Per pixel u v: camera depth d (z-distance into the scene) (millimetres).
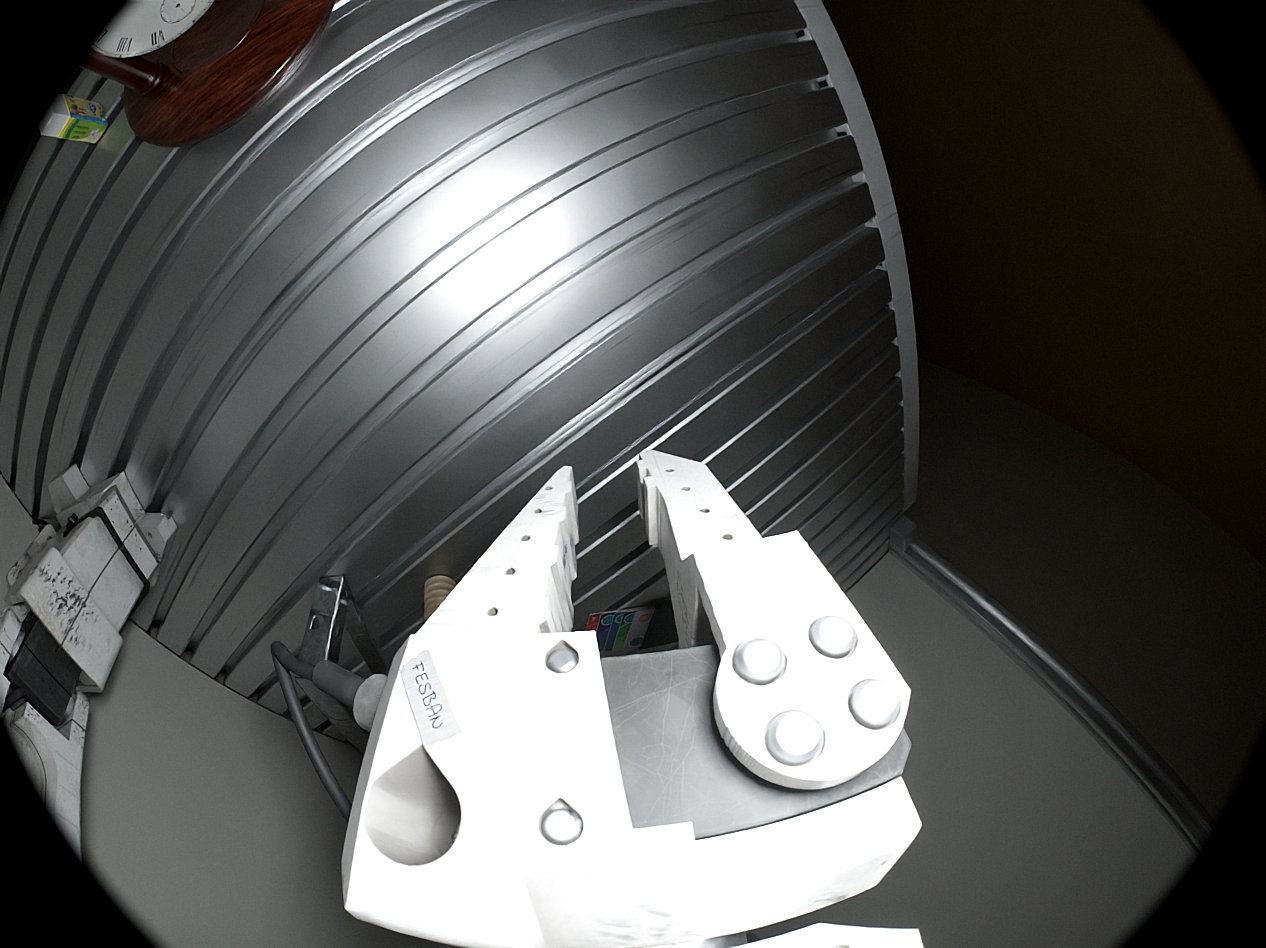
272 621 175
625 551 252
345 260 119
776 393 254
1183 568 308
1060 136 324
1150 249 271
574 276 163
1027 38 210
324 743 220
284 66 57
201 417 119
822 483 308
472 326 166
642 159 146
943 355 1134
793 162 170
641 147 153
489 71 103
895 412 313
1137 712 252
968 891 132
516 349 168
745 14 116
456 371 162
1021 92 329
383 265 128
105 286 55
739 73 135
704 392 233
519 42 102
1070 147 320
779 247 193
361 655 206
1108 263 401
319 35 60
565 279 163
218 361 107
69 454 62
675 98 135
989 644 301
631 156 154
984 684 277
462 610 58
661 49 119
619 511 235
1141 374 434
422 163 114
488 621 56
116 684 72
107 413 76
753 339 215
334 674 51
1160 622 309
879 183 198
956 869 159
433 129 108
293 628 177
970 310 911
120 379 77
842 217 198
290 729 199
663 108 136
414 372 164
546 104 126
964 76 417
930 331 1127
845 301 230
